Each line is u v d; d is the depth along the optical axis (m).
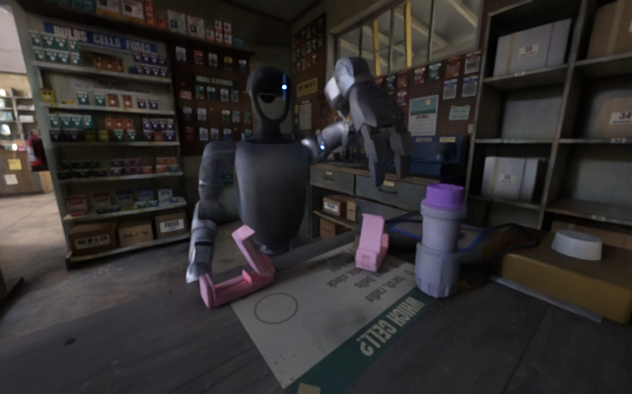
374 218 0.410
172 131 2.408
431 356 0.245
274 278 0.383
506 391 0.210
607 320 0.294
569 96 1.009
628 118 0.905
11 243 2.562
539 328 0.281
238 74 2.970
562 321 0.292
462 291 0.351
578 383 0.217
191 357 0.243
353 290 0.353
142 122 2.467
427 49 1.930
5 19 3.209
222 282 0.373
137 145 2.473
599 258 0.347
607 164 1.149
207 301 0.308
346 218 2.138
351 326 0.284
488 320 0.294
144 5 2.181
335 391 0.210
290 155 0.629
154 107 2.319
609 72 1.054
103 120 2.285
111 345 0.258
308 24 2.948
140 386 0.215
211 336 0.270
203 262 0.580
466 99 1.617
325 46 2.752
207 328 0.281
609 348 0.254
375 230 0.417
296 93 3.362
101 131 2.092
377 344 0.259
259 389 0.212
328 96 0.442
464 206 0.308
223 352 0.249
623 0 0.886
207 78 2.767
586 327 0.283
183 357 0.243
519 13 1.149
